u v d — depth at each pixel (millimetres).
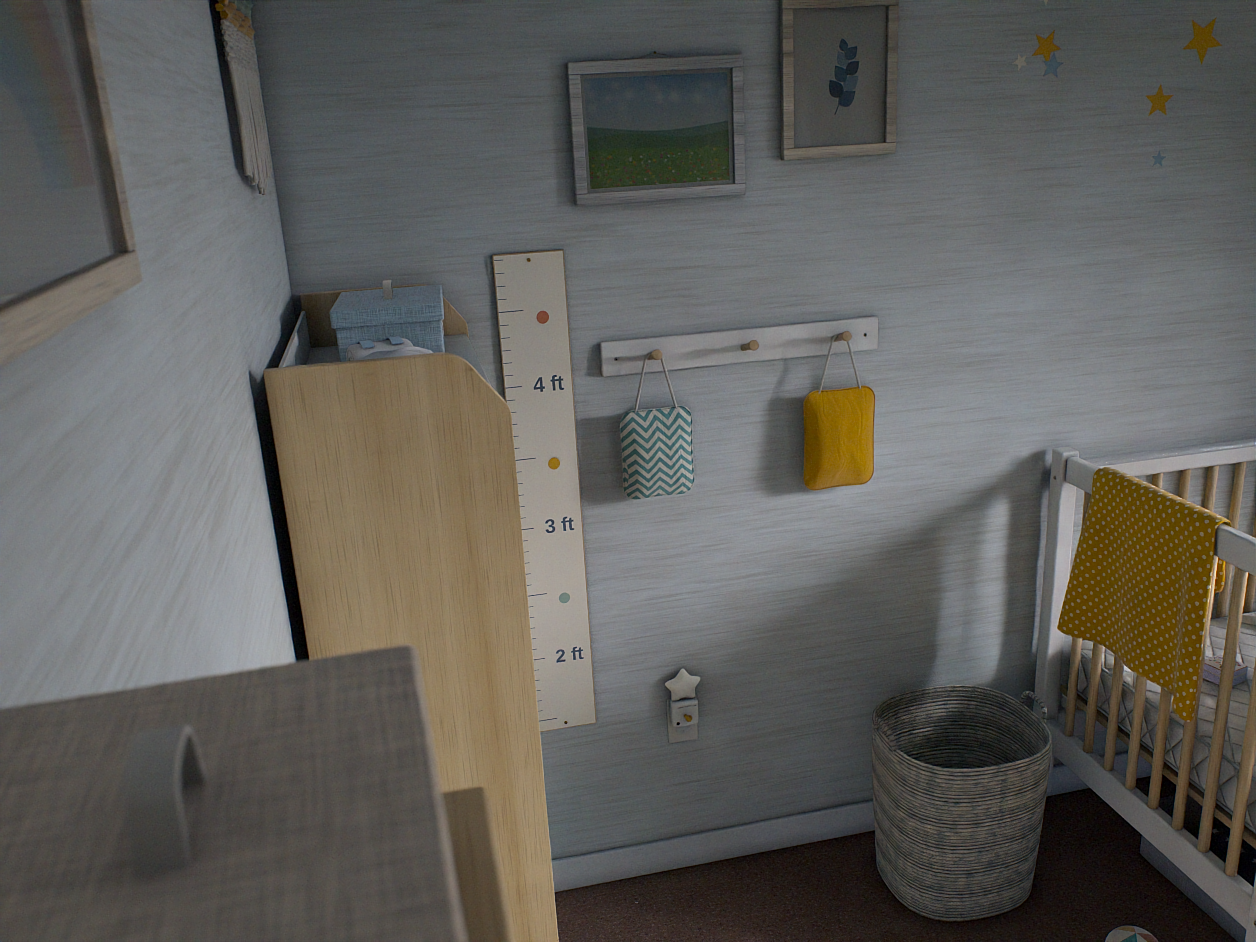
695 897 2485
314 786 342
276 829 322
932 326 2323
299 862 306
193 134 1126
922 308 2306
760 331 2224
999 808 2259
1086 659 2498
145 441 766
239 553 1104
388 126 1968
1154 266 2399
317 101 1930
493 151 2021
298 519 1384
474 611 1474
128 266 697
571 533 2271
